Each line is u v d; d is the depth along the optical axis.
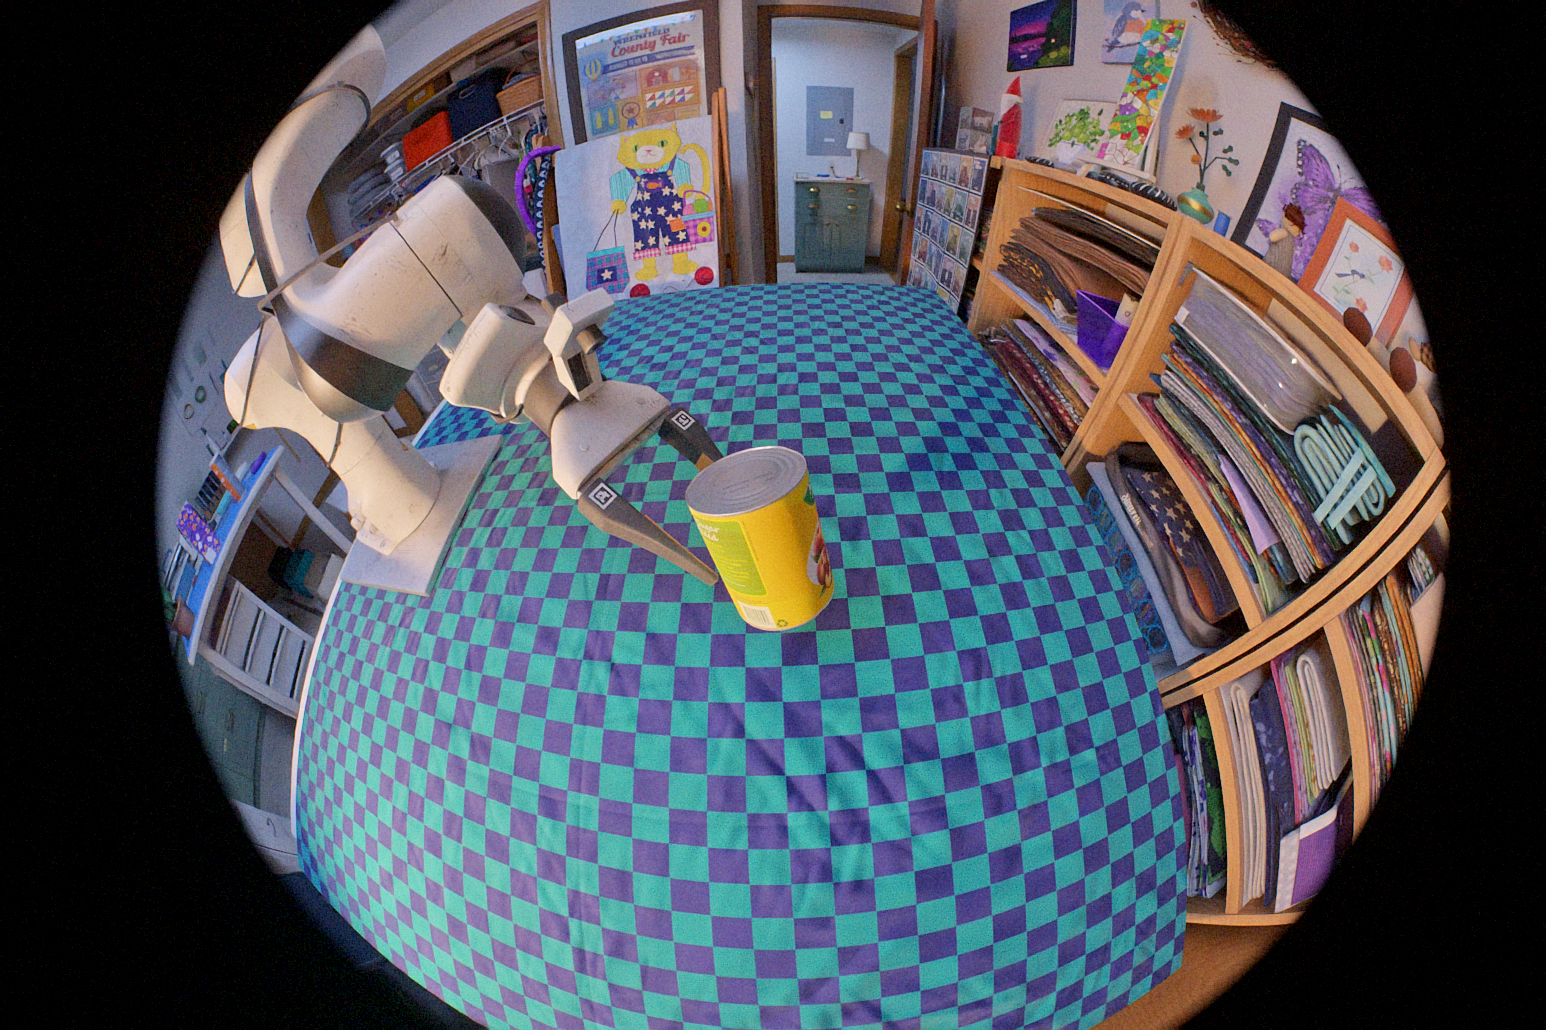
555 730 0.272
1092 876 0.170
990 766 0.259
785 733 0.287
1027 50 0.525
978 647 0.330
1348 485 0.105
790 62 1.797
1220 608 0.314
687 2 0.504
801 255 3.017
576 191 0.865
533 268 1.601
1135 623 0.328
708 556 0.395
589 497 0.220
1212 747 0.248
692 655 0.329
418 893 0.111
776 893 0.199
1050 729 0.273
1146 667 0.294
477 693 0.280
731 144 1.051
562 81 0.675
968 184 0.737
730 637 0.341
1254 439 0.240
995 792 0.244
